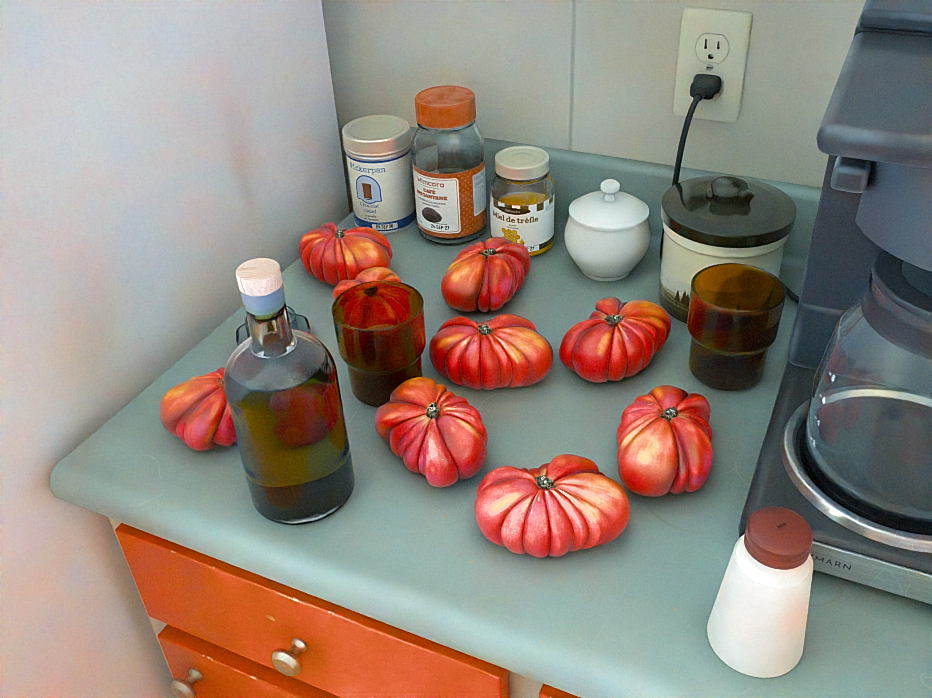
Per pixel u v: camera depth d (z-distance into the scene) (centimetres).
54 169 73.1
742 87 91.6
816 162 92.9
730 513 69.3
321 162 108.2
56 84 71.5
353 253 94.7
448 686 70.8
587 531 64.8
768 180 95.9
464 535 68.6
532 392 82.1
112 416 85.4
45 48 69.8
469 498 71.7
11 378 73.8
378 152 101.0
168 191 85.6
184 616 84.5
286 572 67.8
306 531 69.6
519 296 95.1
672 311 89.9
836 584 63.5
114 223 80.3
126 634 94.4
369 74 110.2
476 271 90.3
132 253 83.1
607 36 94.9
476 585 64.7
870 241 67.2
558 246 103.3
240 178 95.0
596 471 68.0
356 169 103.2
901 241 51.5
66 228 75.5
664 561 65.8
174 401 75.8
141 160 81.6
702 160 98.1
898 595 62.5
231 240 95.9
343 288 88.7
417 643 69.7
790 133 92.4
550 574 65.2
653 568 65.3
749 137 94.5
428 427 71.3
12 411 74.6
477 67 103.4
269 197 100.3
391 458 75.8
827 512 62.8
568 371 84.4
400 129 102.7
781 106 91.3
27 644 81.9
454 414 72.6
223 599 79.1
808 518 62.8
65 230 75.5
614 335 80.6
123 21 76.2
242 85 92.0
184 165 86.8
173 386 85.0
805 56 87.7
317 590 67.1
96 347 81.6
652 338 82.3
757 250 82.5
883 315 57.1
